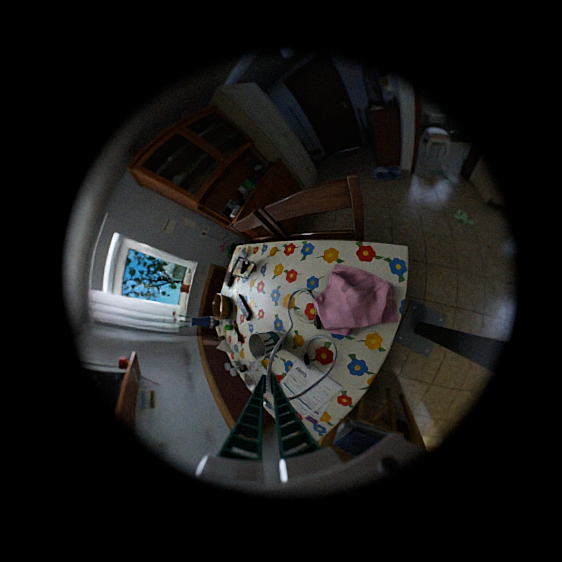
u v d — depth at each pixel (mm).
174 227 615
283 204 299
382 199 798
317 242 325
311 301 283
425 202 467
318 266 300
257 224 484
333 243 289
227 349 436
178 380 318
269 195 970
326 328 214
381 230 776
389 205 741
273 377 86
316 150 1561
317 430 116
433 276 413
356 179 141
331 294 251
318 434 107
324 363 205
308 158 1196
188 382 357
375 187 866
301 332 271
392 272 176
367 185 941
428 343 314
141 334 369
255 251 555
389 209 740
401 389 296
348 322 185
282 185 1066
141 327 371
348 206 218
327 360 204
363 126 630
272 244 473
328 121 816
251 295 463
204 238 887
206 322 563
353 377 154
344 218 1064
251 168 1008
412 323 449
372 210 863
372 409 325
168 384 239
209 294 991
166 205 489
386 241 731
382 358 136
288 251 394
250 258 568
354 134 905
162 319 530
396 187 687
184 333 786
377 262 203
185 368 448
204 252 920
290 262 372
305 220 1445
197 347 743
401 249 169
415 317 446
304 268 328
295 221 1400
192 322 485
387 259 189
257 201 886
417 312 446
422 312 419
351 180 148
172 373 332
